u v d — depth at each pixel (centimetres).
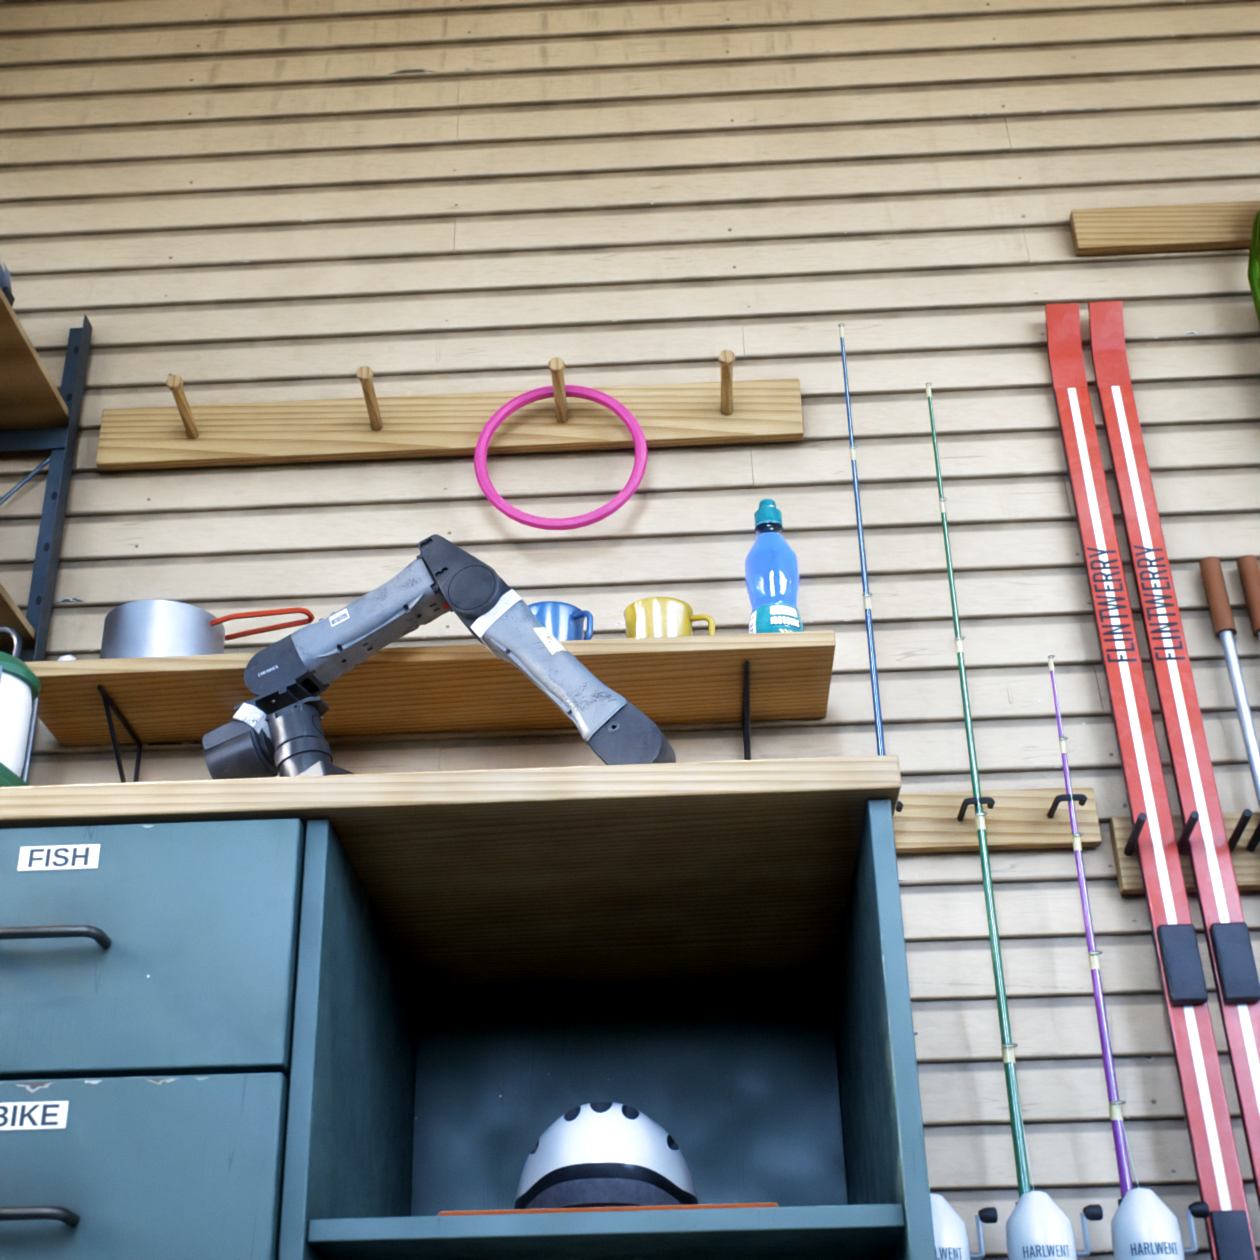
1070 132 264.1
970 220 257.2
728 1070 200.1
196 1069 147.3
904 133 266.0
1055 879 210.5
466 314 254.2
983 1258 191.8
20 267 262.5
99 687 209.7
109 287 260.2
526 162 267.0
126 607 213.9
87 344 251.1
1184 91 266.7
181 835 156.6
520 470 241.6
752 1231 141.2
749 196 261.2
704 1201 193.6
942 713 221.1
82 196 268.6
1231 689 220.7
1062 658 223.7
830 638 204.2
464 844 165.0
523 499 239.9
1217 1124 190.1
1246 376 242.4
